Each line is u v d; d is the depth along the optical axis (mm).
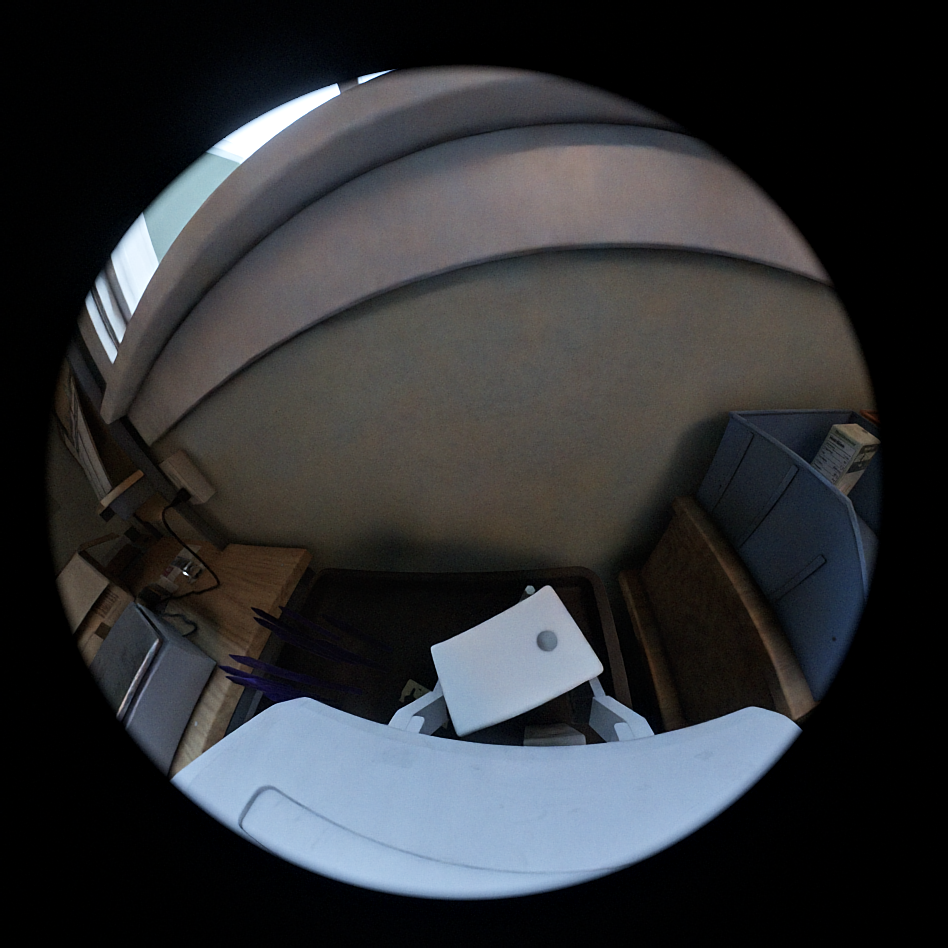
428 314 166
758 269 85
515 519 316
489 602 278
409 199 97
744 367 142
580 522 309
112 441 255
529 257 130
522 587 278
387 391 214
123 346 113
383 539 386
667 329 144
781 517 100
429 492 299
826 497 64
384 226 109
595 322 154
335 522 372
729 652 124
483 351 182
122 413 216
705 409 179
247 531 464
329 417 238
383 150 70
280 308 145
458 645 84
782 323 102
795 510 88
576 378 187
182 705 143
